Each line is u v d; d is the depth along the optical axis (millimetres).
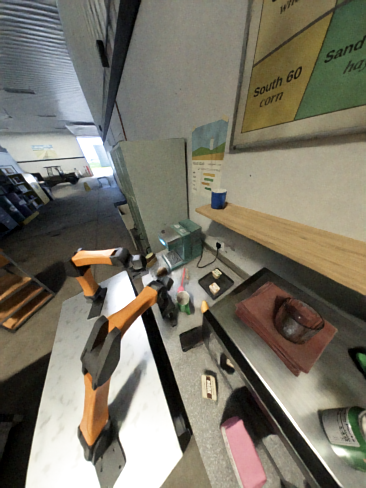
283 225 476
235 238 786
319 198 414
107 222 4000
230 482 355
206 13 517
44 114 10659
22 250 3123
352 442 201
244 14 423
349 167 348
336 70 311
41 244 3266
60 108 9809
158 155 811
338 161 359
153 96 1045
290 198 477
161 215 1030
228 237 838
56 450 437
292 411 275
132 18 905
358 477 214
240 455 311
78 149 17575
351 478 215
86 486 384
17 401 1109
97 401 350
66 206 6119
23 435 967
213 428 421
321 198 410
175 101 838
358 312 435
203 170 824
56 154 16792
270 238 419
